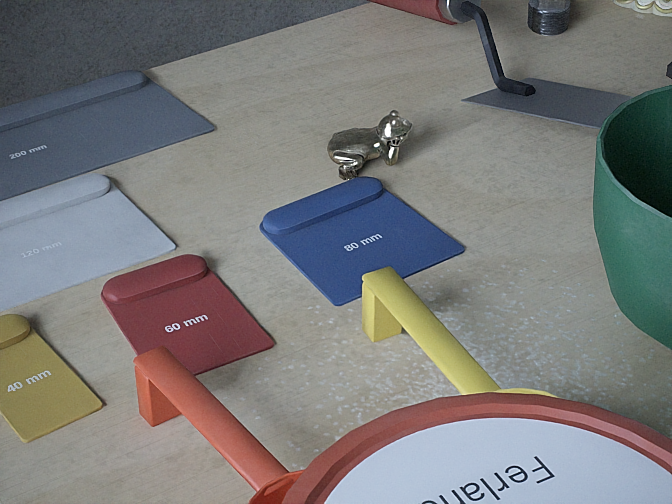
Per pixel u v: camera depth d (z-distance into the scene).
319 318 0.711
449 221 0.775
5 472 0.630
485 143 0.834
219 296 0.722
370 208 0.780
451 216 0.778
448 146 0.832
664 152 0.730
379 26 0.944
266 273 0.740
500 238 0.763
